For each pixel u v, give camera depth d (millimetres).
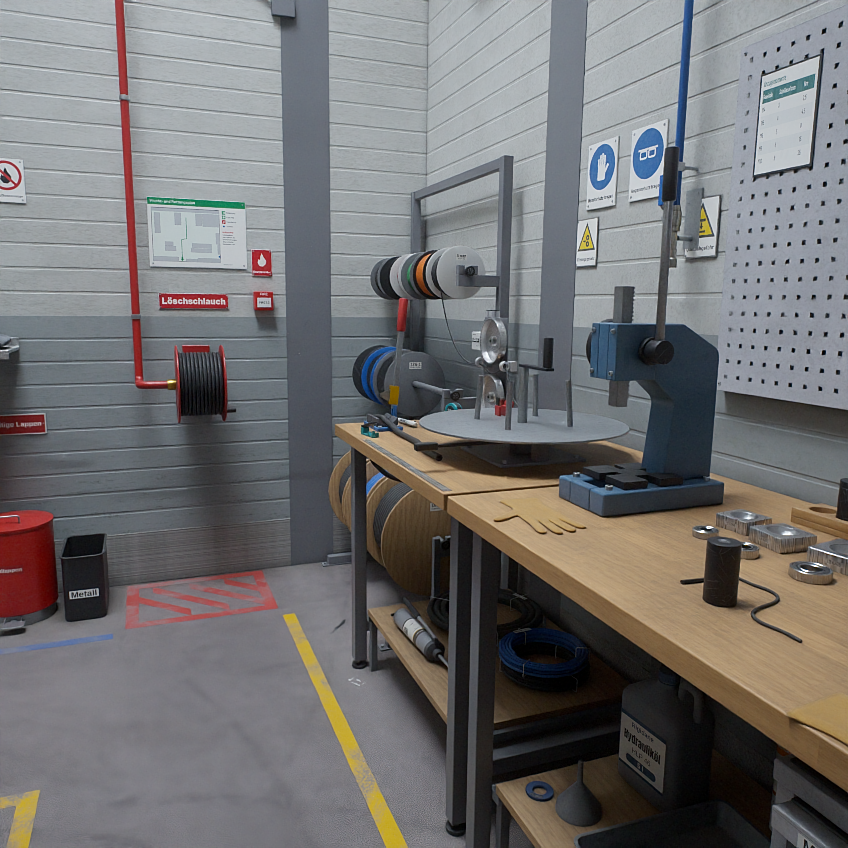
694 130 1865
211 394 3082
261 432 3512
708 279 1844
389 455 2014
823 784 797
